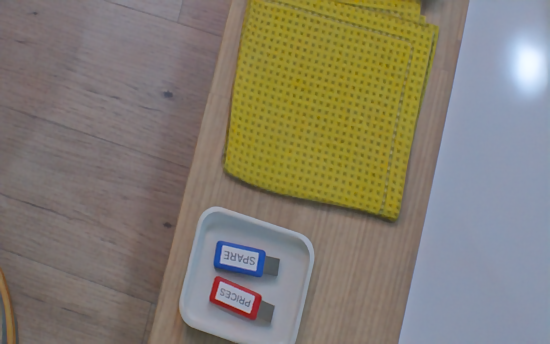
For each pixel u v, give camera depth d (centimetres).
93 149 194.4
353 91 98.8
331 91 98.9
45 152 194.6
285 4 100.3
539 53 99.0
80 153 194.4
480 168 97.6
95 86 196.2
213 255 97.2
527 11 99.7
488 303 95.6
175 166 193.3
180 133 194.2
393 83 98.7
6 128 195.6
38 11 198.9
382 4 100.1
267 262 96.3
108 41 197.4
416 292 96.0
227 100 99.8
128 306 189.7
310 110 98.7
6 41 198.3
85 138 194.7
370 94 98.7
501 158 97.6
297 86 99.1
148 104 195.3
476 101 98.5
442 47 99.8
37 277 191.1
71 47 197.5
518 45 99.2
